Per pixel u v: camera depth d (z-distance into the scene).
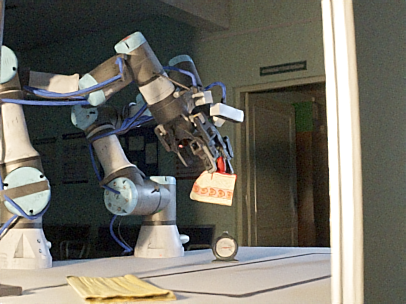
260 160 6.387
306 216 6.973
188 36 6.542
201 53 6.429
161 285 0.961
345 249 0.491
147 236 1.594
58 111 7.624
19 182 1.122
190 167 6.402
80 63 7.459
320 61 5.651
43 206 1.135
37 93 1.216
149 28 6.863
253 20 6.094
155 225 1.600
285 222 6.738
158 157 6.635
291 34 5.841
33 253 1.230
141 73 1.245
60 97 1.199
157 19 6.806
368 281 0.488
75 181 7.355
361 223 0.481
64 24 7.021
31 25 6.996
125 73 1.210
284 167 6.801
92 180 7.200
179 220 6.444
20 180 1.123
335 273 0.490
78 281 0.927
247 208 6.177
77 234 7.142
